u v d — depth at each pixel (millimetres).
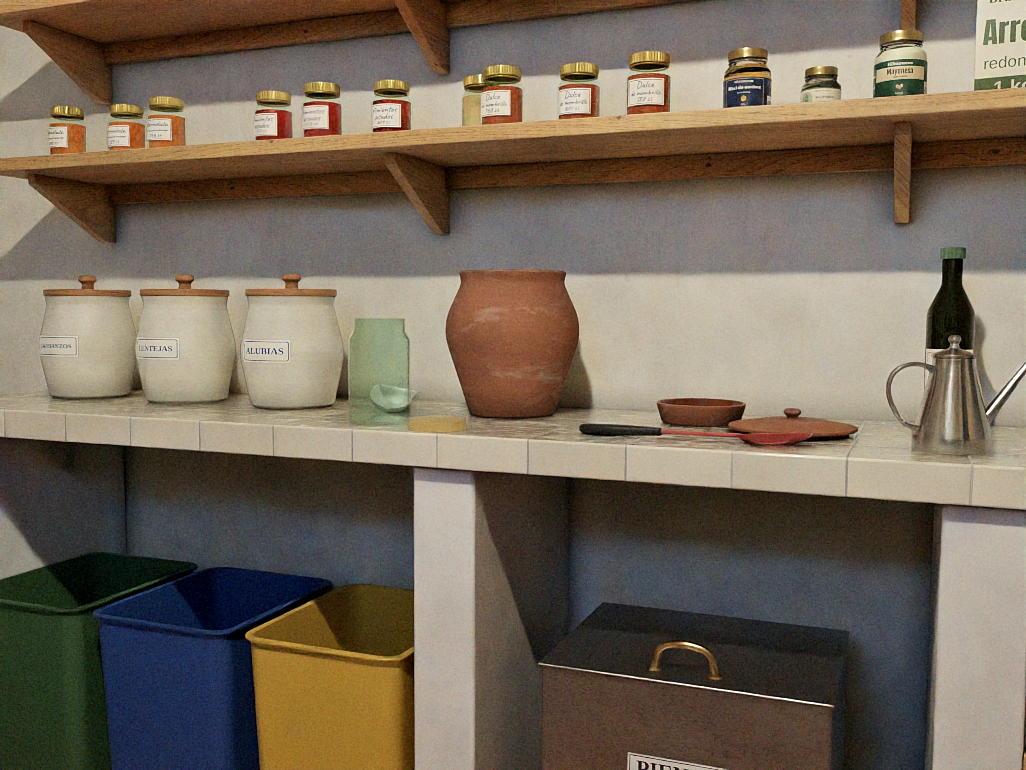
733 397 1744
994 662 1211
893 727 1683
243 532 2154
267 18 1973
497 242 1888
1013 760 1211
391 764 1559
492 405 1645
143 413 1708
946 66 1582
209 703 1672
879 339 1648
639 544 1826
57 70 2255
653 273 1781
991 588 1206
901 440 1401
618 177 1770
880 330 1646
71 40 2089
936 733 1242
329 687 1577
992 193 1571
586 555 1866
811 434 1317
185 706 1691
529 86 1842
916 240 1617
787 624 1622
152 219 2186
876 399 1656
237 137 2088
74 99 2243
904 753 1680
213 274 2136
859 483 1235
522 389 1628
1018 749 1208
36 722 1828
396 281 1973
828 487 1249
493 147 1656
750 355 1728
